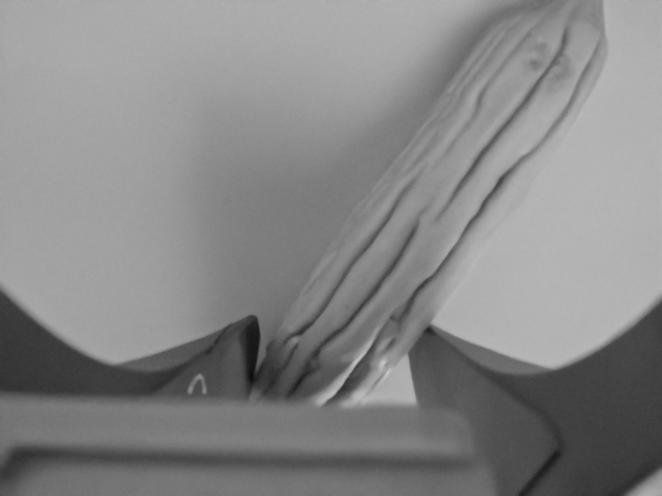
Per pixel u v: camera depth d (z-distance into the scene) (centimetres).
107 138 12.7
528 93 9.6
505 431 7.1
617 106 12.8
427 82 12.4
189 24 11.5
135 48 11.7
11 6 11.1
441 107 11.1
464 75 10.4
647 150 13.5
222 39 11.7
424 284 11.2
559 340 16.7
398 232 10.6
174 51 11.8
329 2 11.4
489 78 9.8
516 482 6.7
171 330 15.8
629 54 12.2
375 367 12.1
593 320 16.3
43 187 13.3
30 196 13.4
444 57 12.1
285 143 13.0
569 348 16.9
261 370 13.7
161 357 8.8
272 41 11.7
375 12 11.5
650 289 15.8
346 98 12.5
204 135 12.8
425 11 11.6
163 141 12.8
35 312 15.3
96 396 5.4
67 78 11.9
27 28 11.3
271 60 12.0
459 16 11.6
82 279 14.7
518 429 6.6
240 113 12.5
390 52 12.0
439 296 11.2
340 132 12.9
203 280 14.9
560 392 5.6
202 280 14.9
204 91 12.2
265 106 12.5
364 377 12.2
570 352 16.9
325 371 12.0
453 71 12.2
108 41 11.6
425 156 10.3
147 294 15.1
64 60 11.7
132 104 12.3
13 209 13.5
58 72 11.9
